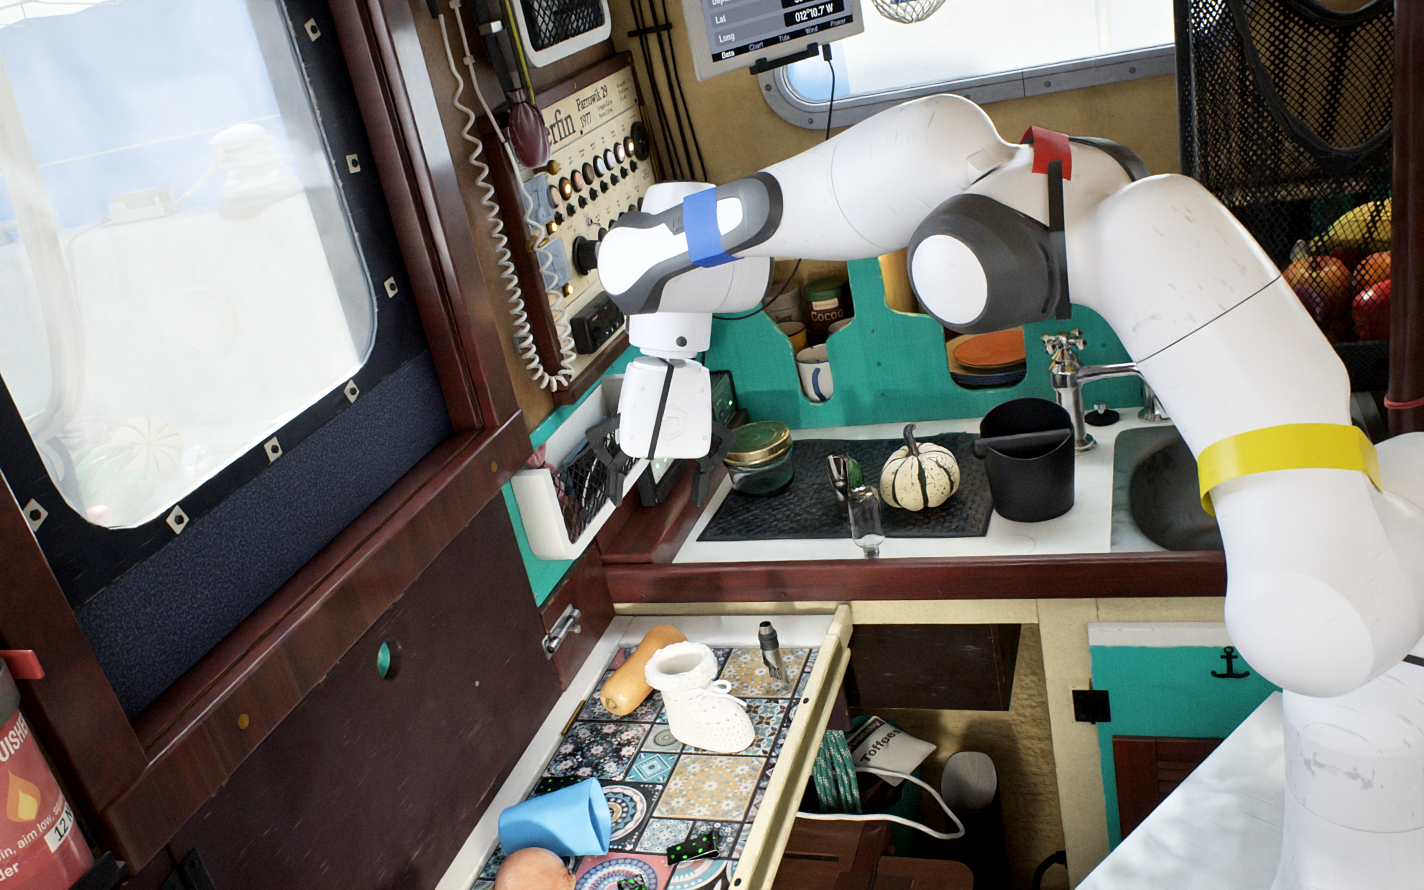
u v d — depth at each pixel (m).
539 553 1.438
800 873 1.544
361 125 1.253
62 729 0.819
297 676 1.030
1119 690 1.446
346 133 1.229
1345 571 0.758
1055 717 1.513
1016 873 2.156
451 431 1.377
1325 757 0.871
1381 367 1.347
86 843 0.763
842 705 1.579
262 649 1.007
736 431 1.801
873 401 1.910
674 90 1.778
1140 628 1.405
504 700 1.351
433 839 1.212
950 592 1.454
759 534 1.669
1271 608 0.772
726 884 1.139
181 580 0.994
